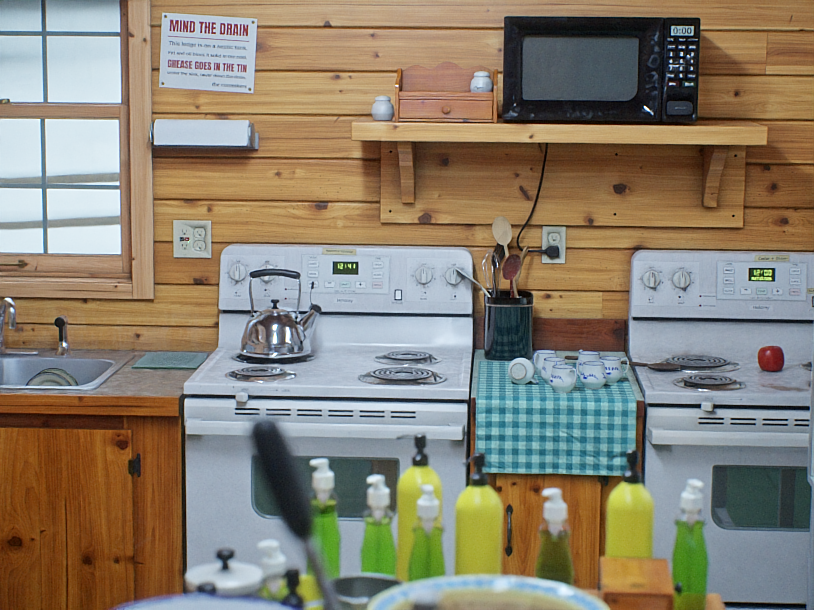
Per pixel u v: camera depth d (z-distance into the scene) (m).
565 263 5.164
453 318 5.107
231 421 4.568
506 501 4.538
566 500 4.529
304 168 5.165
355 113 5.133
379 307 5.088
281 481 1.263
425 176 5.128
